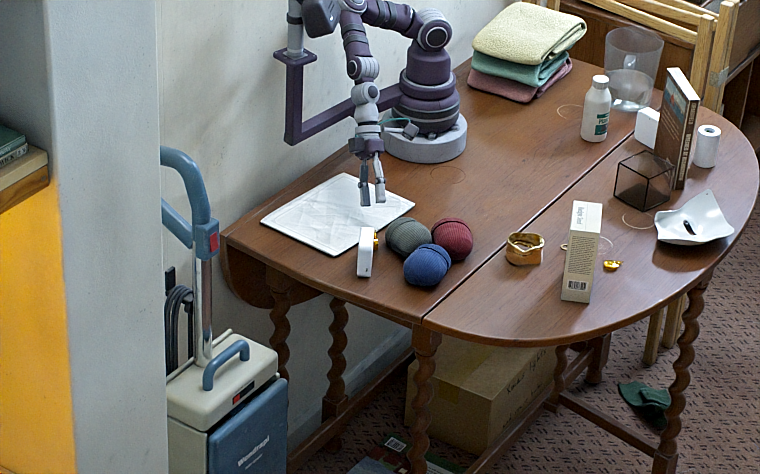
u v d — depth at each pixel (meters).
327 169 3.301
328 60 3.280
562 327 2.904
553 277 3.029
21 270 2.239
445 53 3.275
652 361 4.033
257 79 3.088
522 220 3.181
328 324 3.665
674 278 3.047
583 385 3.964
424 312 2.920
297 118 3.102
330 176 3.280
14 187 2.066
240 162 3.136
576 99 3.591
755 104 4.789
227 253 3.120
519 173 3.324
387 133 3.345
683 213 3.195
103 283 2.276
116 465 2.461
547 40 3.514
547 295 2.981
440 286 2.987
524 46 3.502
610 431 3.627
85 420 2.353
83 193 2.170
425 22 3.229
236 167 3.130
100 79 2.118
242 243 3.073
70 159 2.123
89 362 2.312
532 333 2.885
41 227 2.174
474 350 3.775
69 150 2.115
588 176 3.328
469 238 3.044
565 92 3.614
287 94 3.081
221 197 3.122
